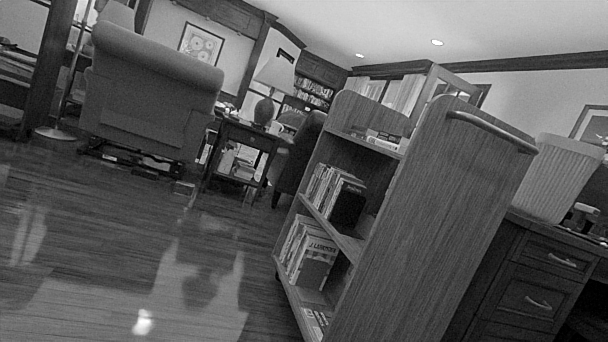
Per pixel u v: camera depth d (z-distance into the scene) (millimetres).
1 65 4368
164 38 6232
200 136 2511
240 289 1464
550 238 1140
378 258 988
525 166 1053
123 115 2320
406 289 1053
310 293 1422
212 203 2391
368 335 1060
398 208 960
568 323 1553
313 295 1415
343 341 1037
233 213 2359
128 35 2032
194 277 1417
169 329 1082
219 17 6158
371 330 1058
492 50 4036
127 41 2023
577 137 3155
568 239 1137
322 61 8377
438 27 3995
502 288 1140
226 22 6212
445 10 3527
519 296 1188
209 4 6056
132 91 2269
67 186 1776
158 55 2087
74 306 1024
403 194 952
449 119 927
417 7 3707
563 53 3448
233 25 6259
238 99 6542
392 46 5336
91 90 2227
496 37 3672
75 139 2553
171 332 1073
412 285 1055
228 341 1132
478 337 1174
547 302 1242
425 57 5233
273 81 2586
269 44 6778
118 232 1530
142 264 1364
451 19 3671
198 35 6356
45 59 2010
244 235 2057
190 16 6254
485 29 3592
